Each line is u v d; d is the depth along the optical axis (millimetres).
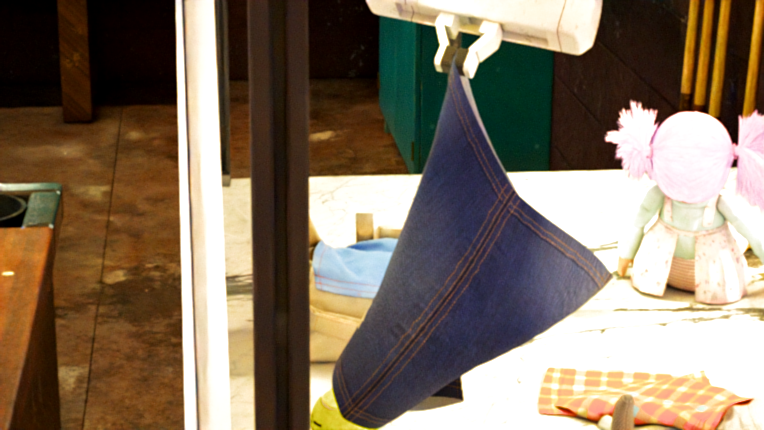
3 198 2415
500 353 1410
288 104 592
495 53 4888
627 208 2406
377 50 6589
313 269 1825
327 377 1827
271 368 620
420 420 1725
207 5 889
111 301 4281
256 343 617
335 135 5808
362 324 1425
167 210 4997
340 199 2435
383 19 5617
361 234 1903
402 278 1389
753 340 1938
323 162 5492
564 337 1942
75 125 5904
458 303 1386
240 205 2404
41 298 2076
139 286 4387
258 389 622
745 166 1960
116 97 6288
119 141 5712
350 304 1823
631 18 4040
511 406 1760
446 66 1411
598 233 2298
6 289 2056
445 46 1416
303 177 600
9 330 1930
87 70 5868
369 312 1418
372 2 1457
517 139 4974
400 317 1388
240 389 1795
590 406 1719
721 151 1947
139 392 3751
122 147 5642
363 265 1837
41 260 2157
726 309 2031
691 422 1663
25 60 6445
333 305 1823
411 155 4954
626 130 1982
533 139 4980
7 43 6417
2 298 2027
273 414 626
